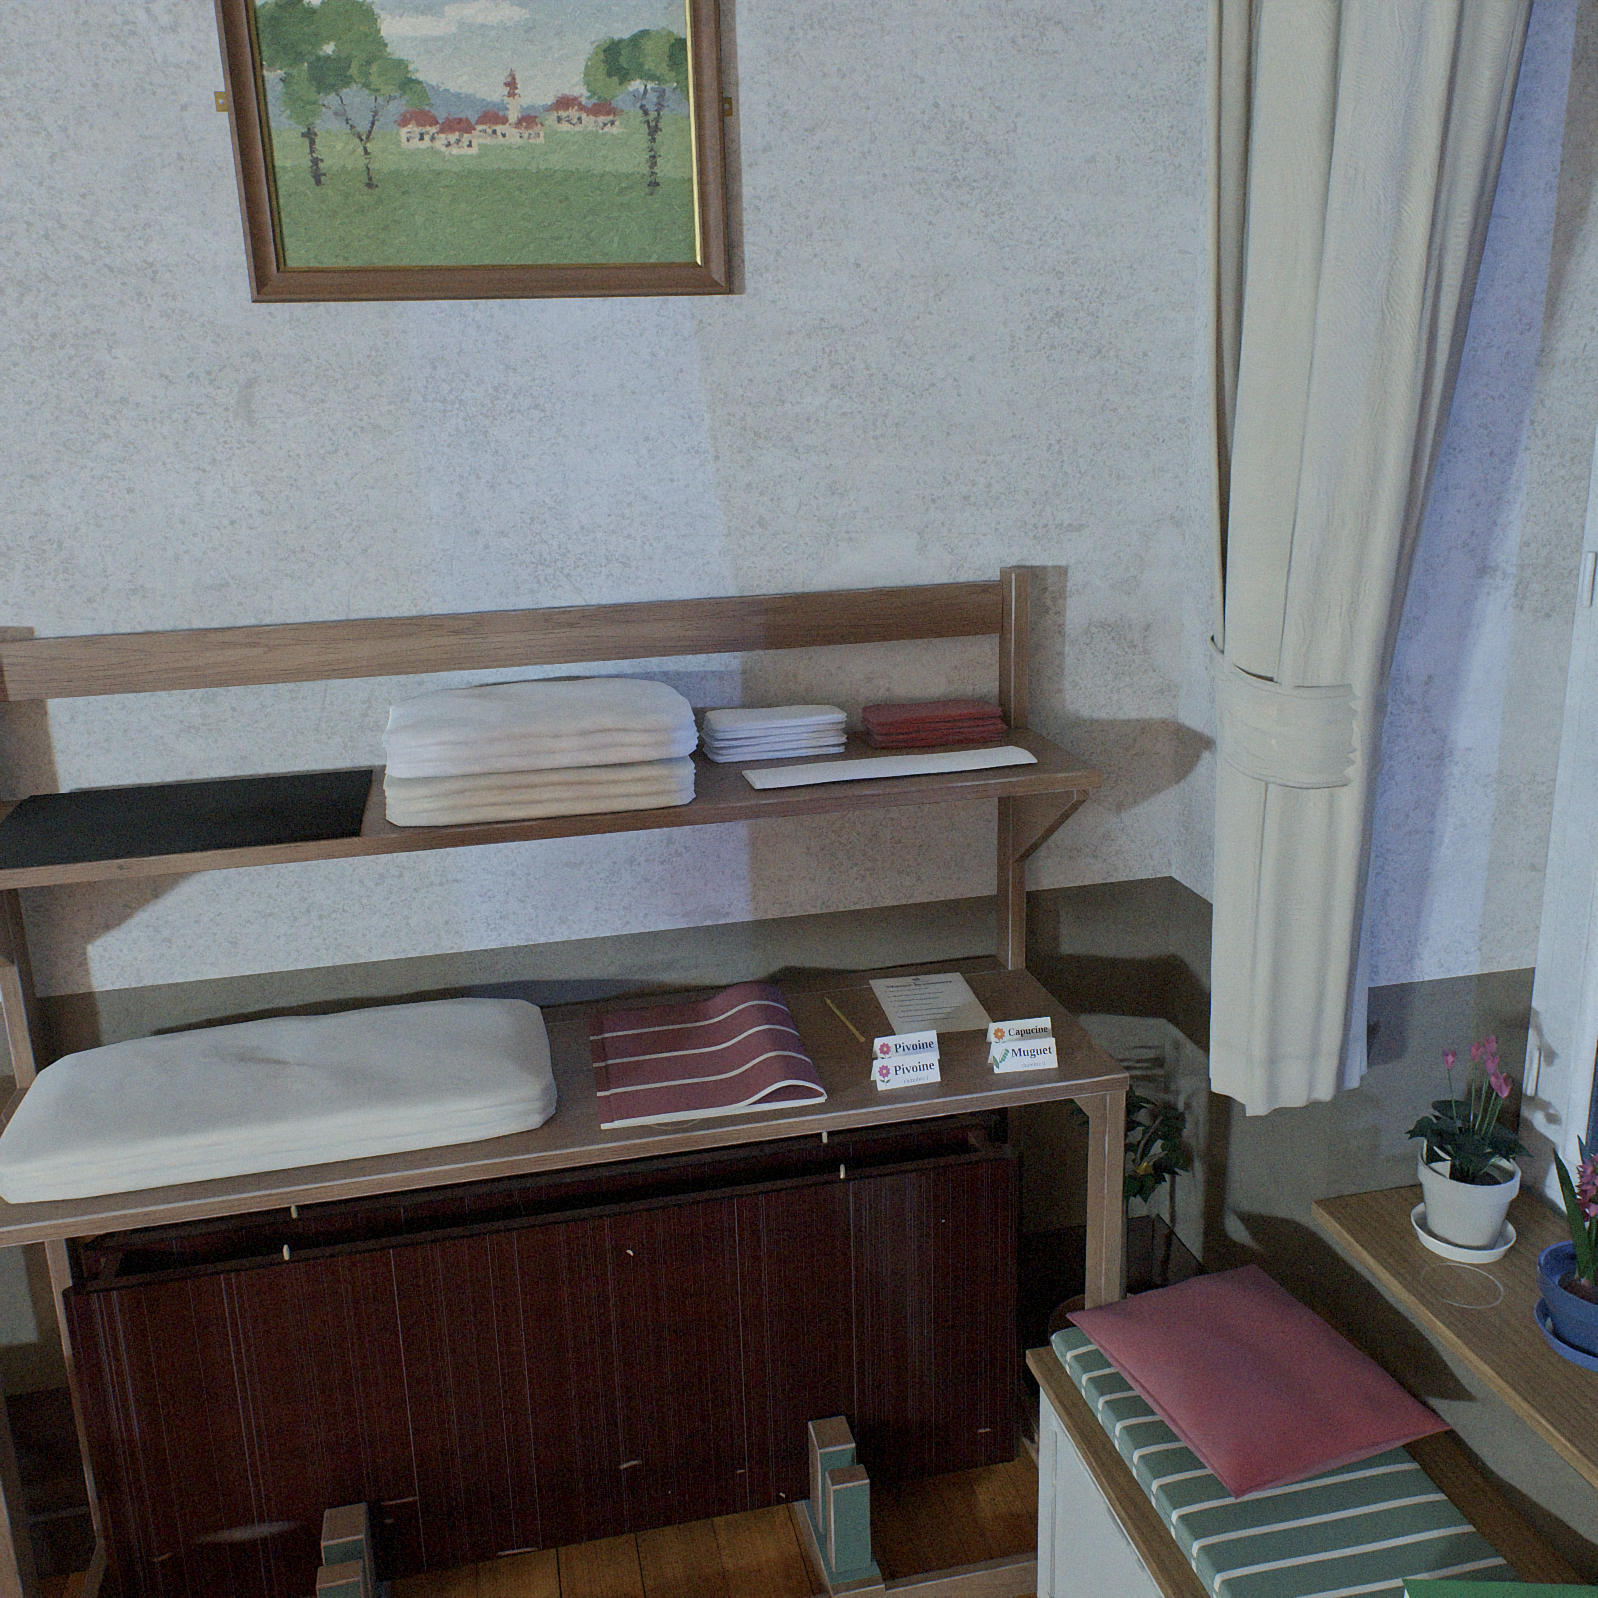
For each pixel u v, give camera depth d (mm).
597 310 2093
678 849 2319
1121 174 2205
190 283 1974
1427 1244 2005
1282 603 1775
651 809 1932
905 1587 2224
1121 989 2557
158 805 1983
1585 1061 2027
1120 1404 1909
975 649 2343
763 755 2157
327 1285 2105
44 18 1866
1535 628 1973
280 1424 2144
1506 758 2014
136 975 2187
